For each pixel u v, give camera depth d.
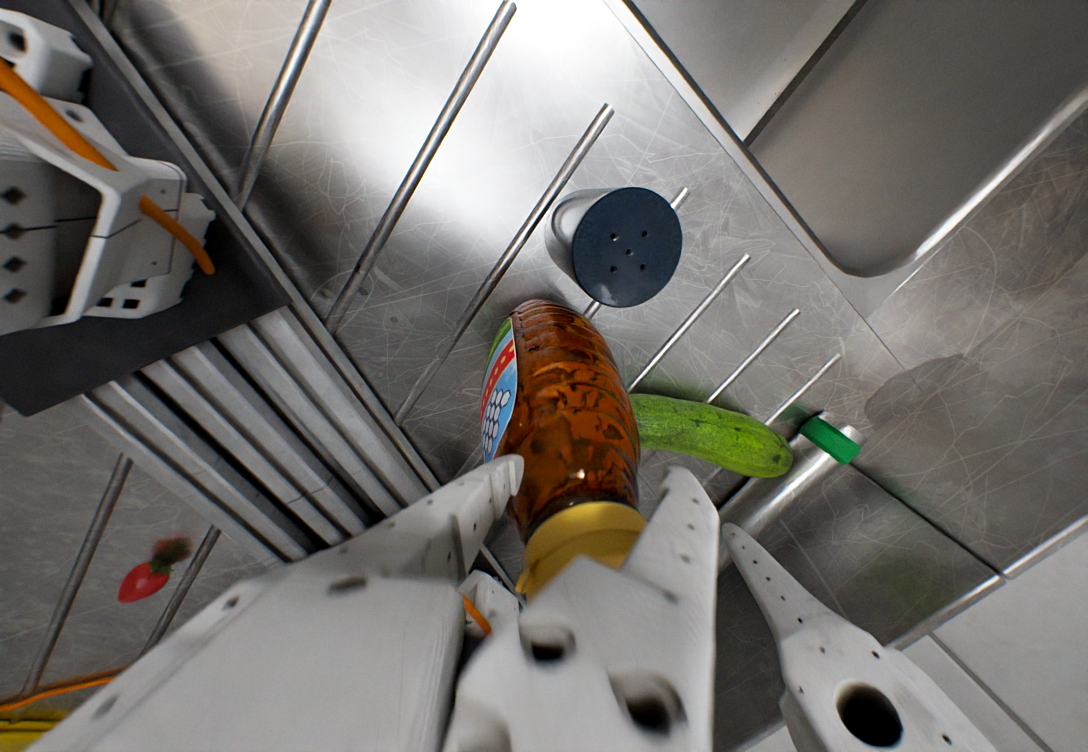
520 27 0.173
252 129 0.174
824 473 0.293
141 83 0.155
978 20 0.321
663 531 0.070
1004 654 0.234
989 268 0.276
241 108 0.170
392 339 0.228
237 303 0.170
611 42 0.180
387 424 0.238
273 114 0.170
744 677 0.321
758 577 0.148
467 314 0.226
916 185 0.288
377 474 0.237
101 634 0.296
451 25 0.169
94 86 0.131
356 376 0.226
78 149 0.085
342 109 0.176
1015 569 0.237
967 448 0.281
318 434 0.212
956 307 0.287
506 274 0.222
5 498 0.234
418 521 0.076
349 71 0.170
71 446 0.226
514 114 0.187
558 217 0.181
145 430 0.195
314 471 0.224
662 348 0.260
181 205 0.125
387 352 0.231
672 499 0.081
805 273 0.253
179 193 0.122
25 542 0.250
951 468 0.283
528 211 0.208
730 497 0.337
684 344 0.263
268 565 0.249
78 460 0.230
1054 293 0.287
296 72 0.166
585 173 0.204
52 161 0.081
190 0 0.152
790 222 0.235
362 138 0.182
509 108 0.186
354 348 0.227
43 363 0.168
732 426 0.256
